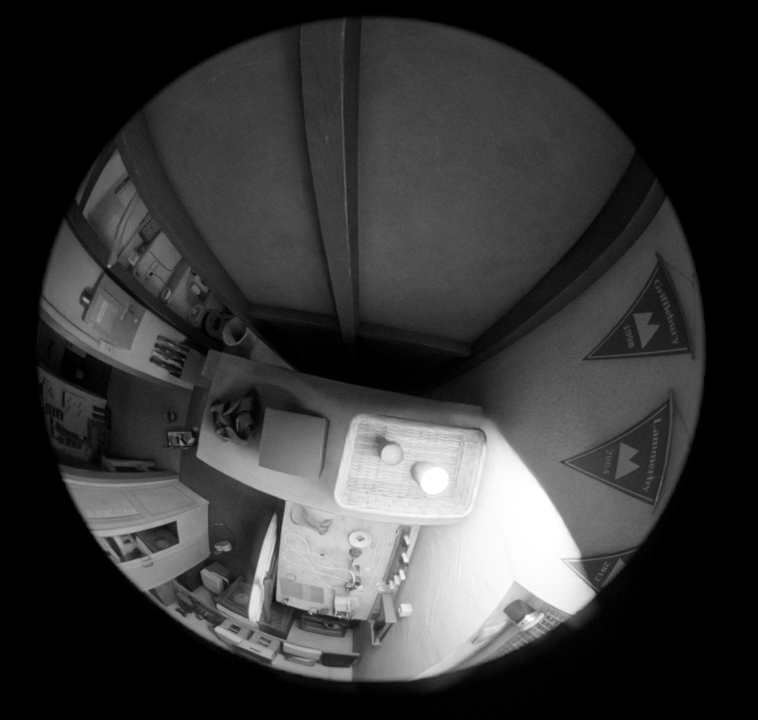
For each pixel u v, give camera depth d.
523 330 0.455
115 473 0.484
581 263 0.227
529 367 0.439
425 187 0.266
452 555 0.431
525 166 0.164
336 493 0.402
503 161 0.175
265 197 0.314
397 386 1.712
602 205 0.128
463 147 0.179
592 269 0.206
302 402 0.597
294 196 0.315
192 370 1.445
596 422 0.192
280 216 0.364
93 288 0.367
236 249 0.473
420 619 0.277
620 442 0.121
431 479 0.420
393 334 0.745
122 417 1.370
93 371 1.473
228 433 0.495
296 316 0.758
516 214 0.253
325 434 0.502
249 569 1.002
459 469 0.512
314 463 0.442
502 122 0.114
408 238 0.382
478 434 0.477
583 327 0.265
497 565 0.239
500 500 0.377
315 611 0.443
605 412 0.177
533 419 0.377
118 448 1.168
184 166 0.188
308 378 0.624
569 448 0.239
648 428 0.070
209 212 0.336
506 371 0.547
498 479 0.426
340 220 0.291
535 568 0.138
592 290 0.236
